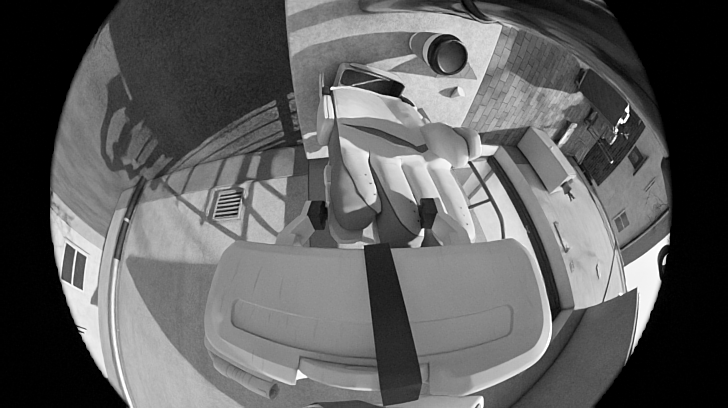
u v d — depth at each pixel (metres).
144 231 0.740
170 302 0.549
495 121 1.384
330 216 0.136
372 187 0.131
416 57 0.251
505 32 0.602
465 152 0.124
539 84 0.928
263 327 0.061
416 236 0.122
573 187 1.573
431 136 0.173
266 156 1.251
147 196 0.914
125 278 0.440
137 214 0.796
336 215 0.124
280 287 0.075
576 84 0.738
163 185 1.010
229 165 1.182
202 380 0.337
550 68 0.728
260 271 0.081
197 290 0.659
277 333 0.060
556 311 0.757
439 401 0.057
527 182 1.390
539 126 1.447
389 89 0.307
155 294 0.527
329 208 0.140
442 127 0.153
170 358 0.318
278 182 1.135
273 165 1.202
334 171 0.137
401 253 0.085
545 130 1.512
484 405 0.355
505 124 1.422
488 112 1.285
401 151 0.175
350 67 0.231
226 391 0.355
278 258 0.087
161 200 0.935
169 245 0.755
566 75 0.707
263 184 1.117
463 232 0.096
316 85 0.275
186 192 1.003
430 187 0.154
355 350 0.055
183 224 0.866
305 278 0.078
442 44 0.151
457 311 0.059
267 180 1.138
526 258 0.066
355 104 0.202
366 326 0.063
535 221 1.298
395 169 0.151
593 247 0.925
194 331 0.512
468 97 0.331
